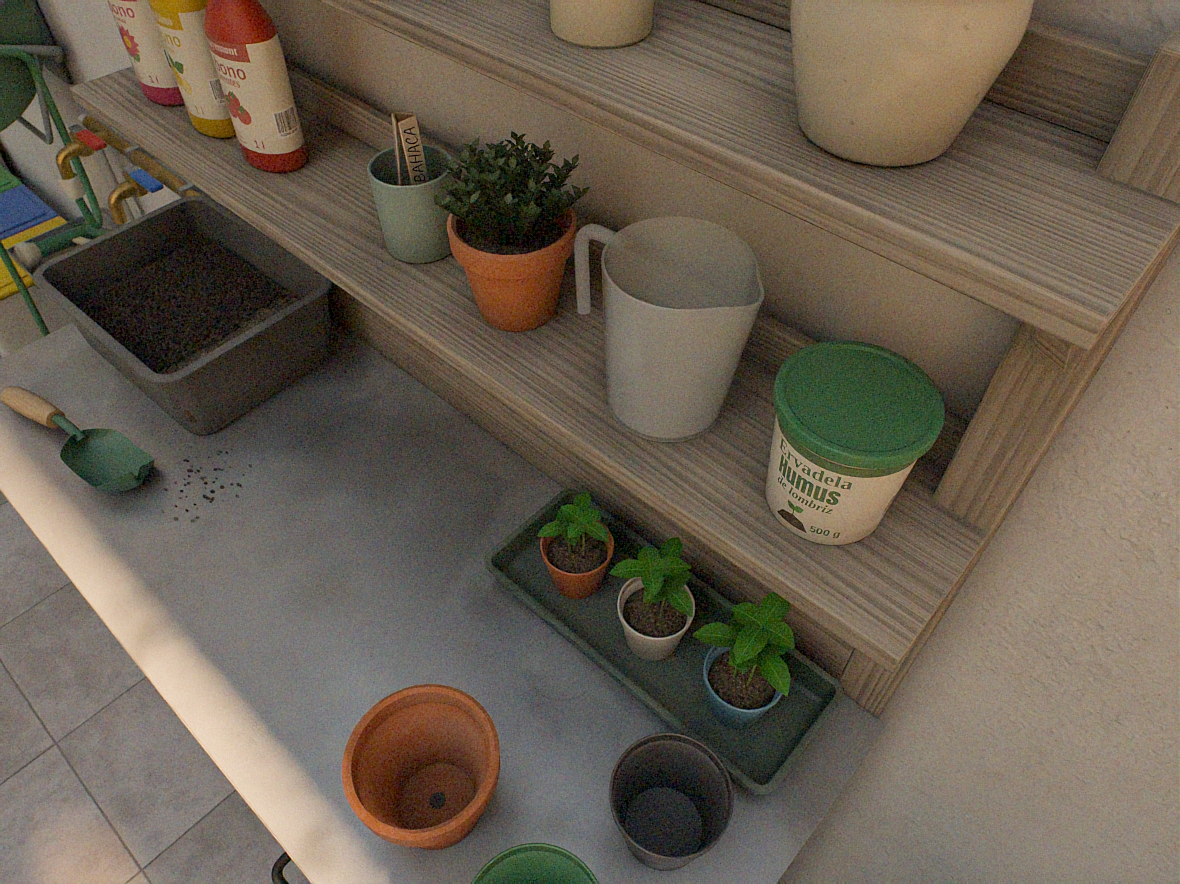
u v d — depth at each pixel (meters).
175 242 1.143
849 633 0.513
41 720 1.643
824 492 0.507
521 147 0.620
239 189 0.828
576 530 0.776
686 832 0.700
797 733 0.756
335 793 0.722
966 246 0.349
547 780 0.731
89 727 1.634
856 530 0.536
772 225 0.614
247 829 1.511
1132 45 0.401
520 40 0.480
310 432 1.003
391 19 0.517
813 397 0.502
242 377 0.981
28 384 1.053
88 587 0.857
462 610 0.843
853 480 0.490
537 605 0.808
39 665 1.720
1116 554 0.568
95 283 1.083
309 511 0.924
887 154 0.379
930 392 0.504
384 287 0.726
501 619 0.837
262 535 0.902
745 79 0.449
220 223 1.128
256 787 0.725
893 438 0.480
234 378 0.972
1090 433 0.531
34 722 1.639
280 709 0.772
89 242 1.063
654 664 0.801
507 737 0.757
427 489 0.946
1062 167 0.392
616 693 0.786
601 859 0.689
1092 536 0.573
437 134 0.839
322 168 0.855
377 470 0.964
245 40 0.747
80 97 0.963
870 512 0.521
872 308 0.594
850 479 0.490
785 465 0.520
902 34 0.330
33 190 2.308
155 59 0.898
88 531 0.903
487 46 0.474
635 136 0.433
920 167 0.391
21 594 1.832
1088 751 0.692
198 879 1.454
